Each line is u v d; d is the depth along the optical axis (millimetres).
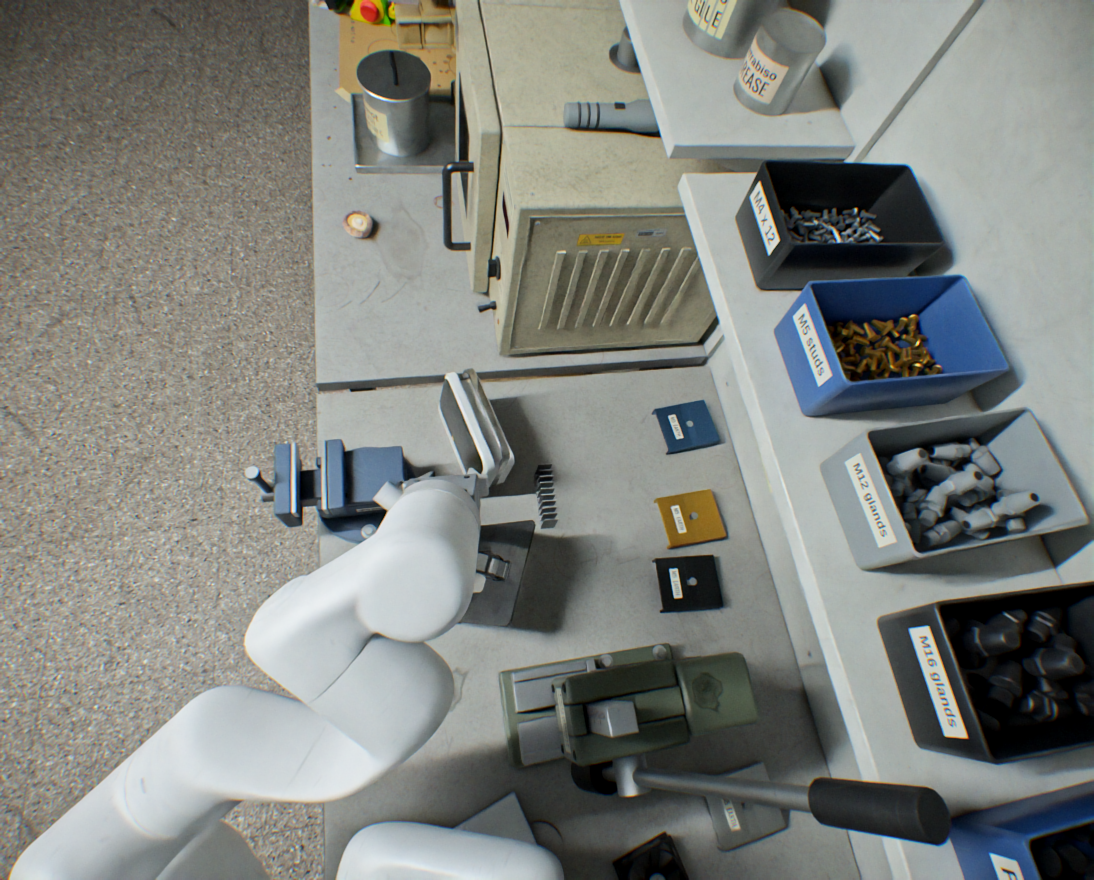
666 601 897
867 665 453
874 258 554
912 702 433
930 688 413
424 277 1079
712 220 611
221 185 2176
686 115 668
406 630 367
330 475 796
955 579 493
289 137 2312
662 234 796
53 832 423
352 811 750
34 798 1411
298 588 382
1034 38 490
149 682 1538
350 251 1077
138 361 1868
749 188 580
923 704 422
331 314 1021
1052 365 500
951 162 575
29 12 2358
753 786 444
